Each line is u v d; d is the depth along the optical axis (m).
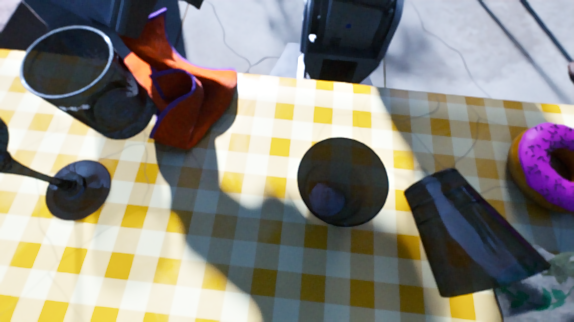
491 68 1.298
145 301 0.257
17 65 0.353
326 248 0.278
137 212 0.288
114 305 0.256
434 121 0.334
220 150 0.315
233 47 1.316
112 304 0.256
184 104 0.292
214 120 0.322
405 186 0.303
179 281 0.264
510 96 1.242
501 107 0.343
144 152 0.312
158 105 0.318
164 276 0.266
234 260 0.272
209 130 0.324
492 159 0.317
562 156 0.304
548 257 0.269
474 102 0.345
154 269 0.268
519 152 0.292
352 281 0.267
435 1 1.455
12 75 0.348
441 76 1.276
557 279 0.252
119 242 0.276
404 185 0.303
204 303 0.258
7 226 0.280
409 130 0.329
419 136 0.326
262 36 1.345
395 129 0.329
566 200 0.268
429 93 0.349
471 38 1.365
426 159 0.315
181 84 0.305
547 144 0.287
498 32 1.382
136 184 0.299
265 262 0.272
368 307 0.259
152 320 0.252
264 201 0.294
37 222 0.282
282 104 0.339
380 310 0.258
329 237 0.282
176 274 0.266
